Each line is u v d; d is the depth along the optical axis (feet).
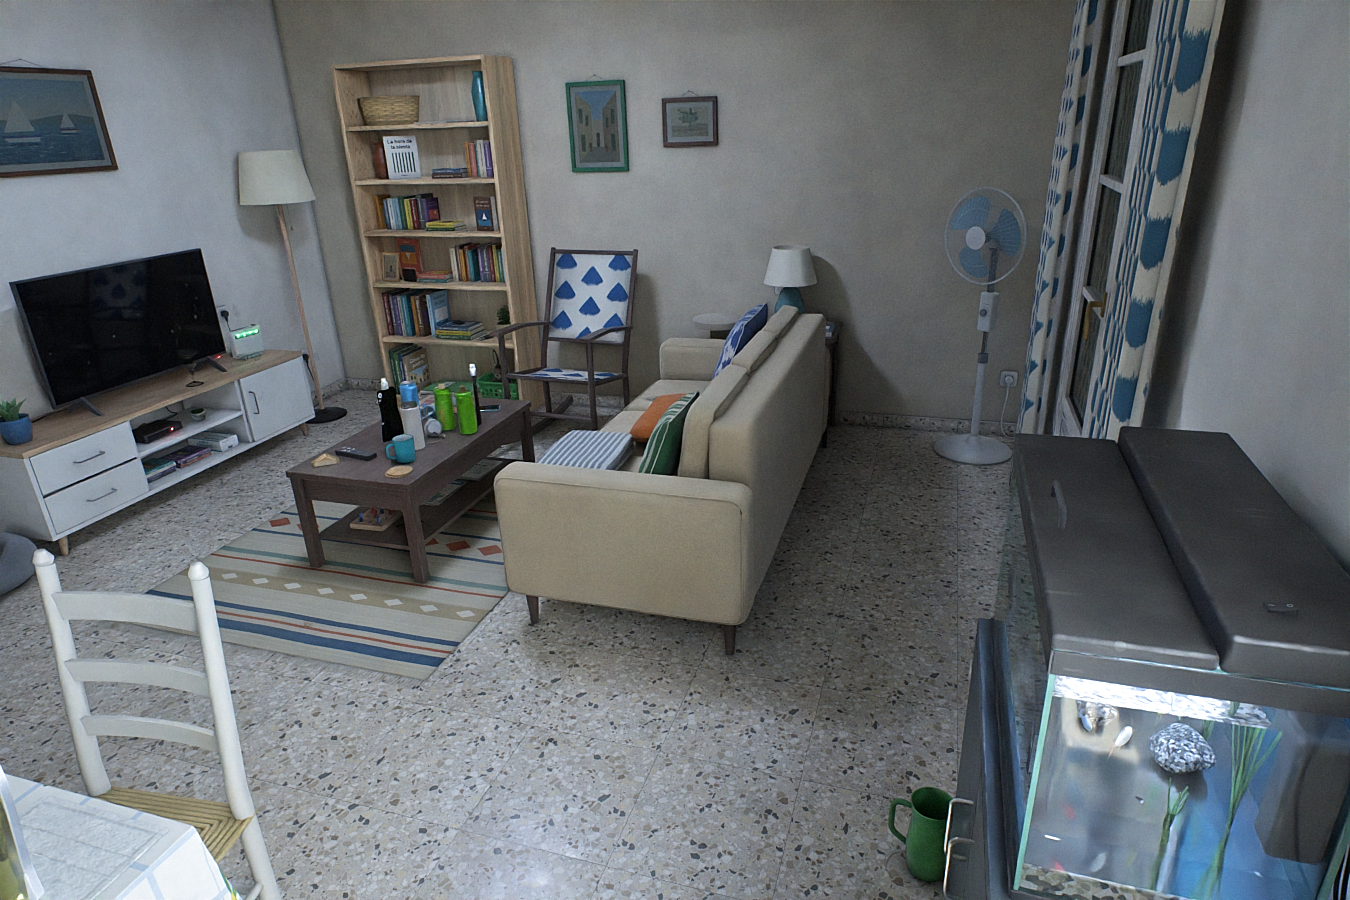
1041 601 3.087
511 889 6.251
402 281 16.343
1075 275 10.619
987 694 4.376
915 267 14.023
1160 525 3.436
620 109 14.509
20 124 11.690
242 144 15.405
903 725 7.778
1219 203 5.223
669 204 14.907
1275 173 4.364
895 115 13.245
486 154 14.919
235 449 14.179
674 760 7.455
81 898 3.399
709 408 8.378
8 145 11.564
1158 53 5.566
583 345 16.510
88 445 11.621
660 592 8.646
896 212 13.787
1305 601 2.748
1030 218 13.208
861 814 6.805
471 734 7.868
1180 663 2.663
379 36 15.387
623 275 14.968
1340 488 3.390
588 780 7.264
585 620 9.613
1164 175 5.313
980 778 4.021
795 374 10.253
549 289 15.420
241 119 15.336
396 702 8.348
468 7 14.680
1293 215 4.089
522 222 15.616
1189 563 3.031
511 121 14.913
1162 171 5.311
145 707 8.412
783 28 13.267
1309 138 3.984
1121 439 4.263
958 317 14.115
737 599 8.418
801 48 13.296
